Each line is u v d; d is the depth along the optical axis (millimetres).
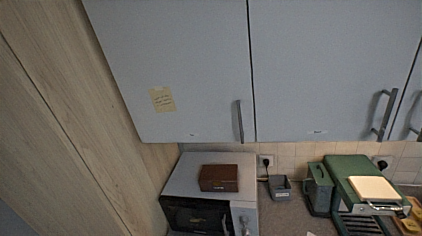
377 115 518
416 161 891
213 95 598
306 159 1023
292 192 1041
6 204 809
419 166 901
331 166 836
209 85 584
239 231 815
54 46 480
